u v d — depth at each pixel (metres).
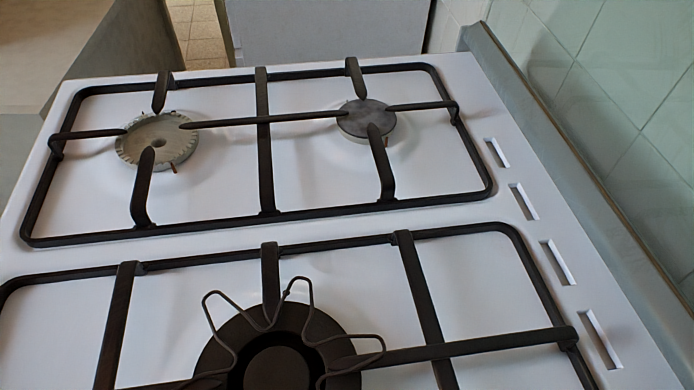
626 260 0.353
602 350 0.355
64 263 0.392
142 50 1.220
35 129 0.785
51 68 0.846
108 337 0.324
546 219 0.431
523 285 0.390
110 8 1.008
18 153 0.833
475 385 0.334
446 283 0.391
